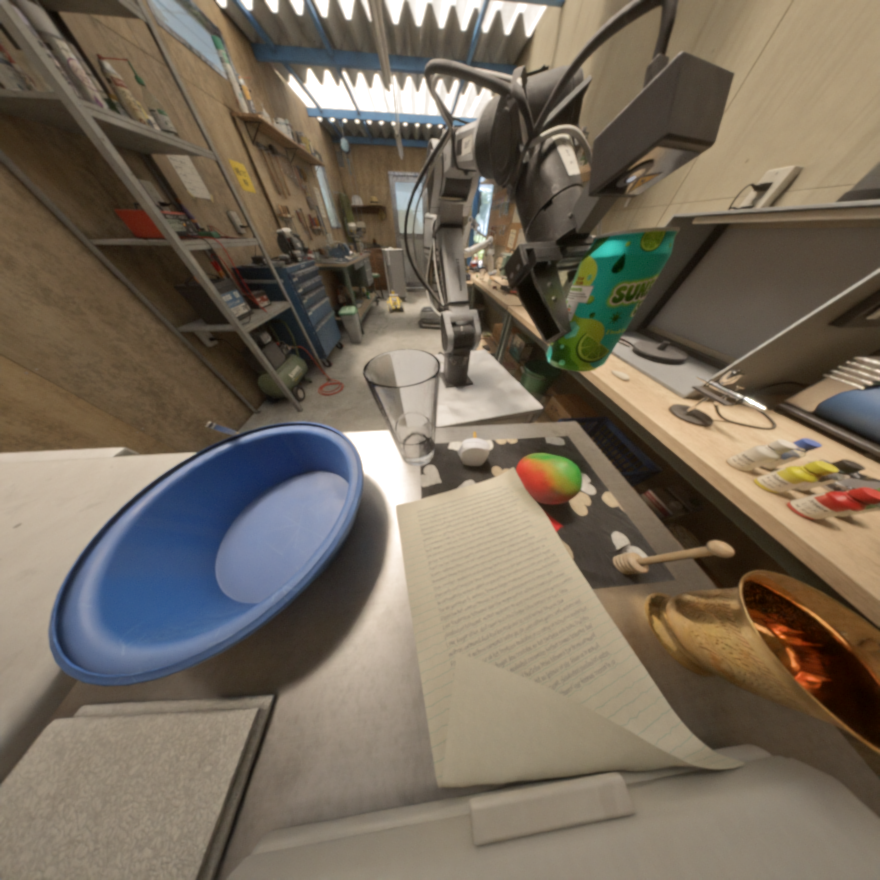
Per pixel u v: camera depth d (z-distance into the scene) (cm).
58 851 11.2
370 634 18.6
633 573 21.6
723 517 75.5
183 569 19.4
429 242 245.3
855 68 49.3
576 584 21.4
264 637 18.4
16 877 10.7
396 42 179.1
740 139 67.1
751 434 45.6
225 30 158.2
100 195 90.7
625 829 10.2
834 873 9.2
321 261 240.6
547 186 18.2
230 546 23.3
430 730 15.1
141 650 12.3
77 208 84.3
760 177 63.6
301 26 178.7
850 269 45.8
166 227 83.5
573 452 34.6
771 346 44.0
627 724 15.4
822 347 45.4
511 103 17.3
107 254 91.8
